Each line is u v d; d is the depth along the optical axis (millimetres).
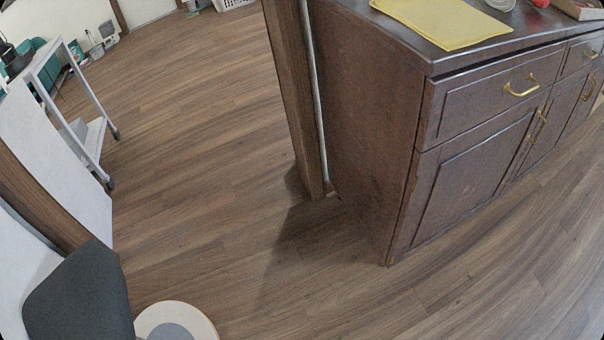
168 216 1297
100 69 2657
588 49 543
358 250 1087
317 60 762
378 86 524
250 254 1135
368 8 464
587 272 785
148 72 2276
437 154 513
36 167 799
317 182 1155
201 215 1279
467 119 470
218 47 2305
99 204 1250
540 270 872
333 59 662
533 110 620
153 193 1398
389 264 871
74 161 1123
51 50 1006
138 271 1130
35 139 828
